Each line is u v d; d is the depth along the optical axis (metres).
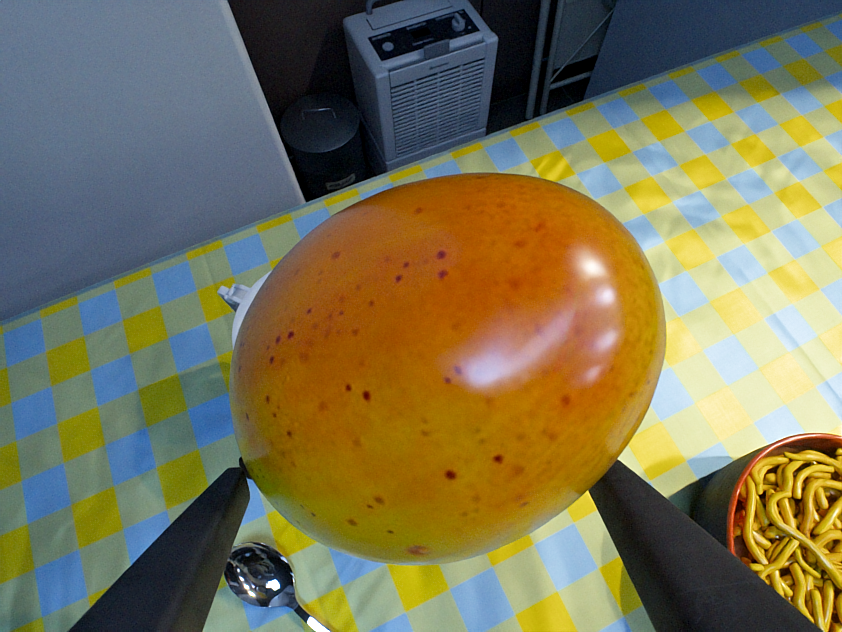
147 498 0.393
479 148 0.536
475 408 0.075
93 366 0.437
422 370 0.077
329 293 0.088
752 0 0.884
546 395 0.075
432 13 1.113
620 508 0.100
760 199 0.509
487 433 0.076
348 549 0.098
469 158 0.530
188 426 0.416
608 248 0.082
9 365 0.437
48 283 0.565
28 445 0.409
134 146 0.465
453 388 0.075
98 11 0.355
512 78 1.602
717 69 0.586
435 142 1.296
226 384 0.431
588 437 0.079
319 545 0.379
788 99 0.568
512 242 0.080
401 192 0.097
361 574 0.371
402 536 0.089
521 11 1.381
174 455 0.406
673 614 0.079
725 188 0.515
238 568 0.361
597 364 0.077
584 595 0.365
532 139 0.541
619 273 0.080
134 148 0.466
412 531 0.088
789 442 0.337
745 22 0.914
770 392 0.427
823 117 0.557
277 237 0.491
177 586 0.084
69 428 0.415
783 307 0.460
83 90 0.399
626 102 0.563
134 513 0.388
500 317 0.076
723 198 0.510
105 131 0.438
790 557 0.308
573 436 0.078
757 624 0.073
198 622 0.087
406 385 0.078
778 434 0.412
